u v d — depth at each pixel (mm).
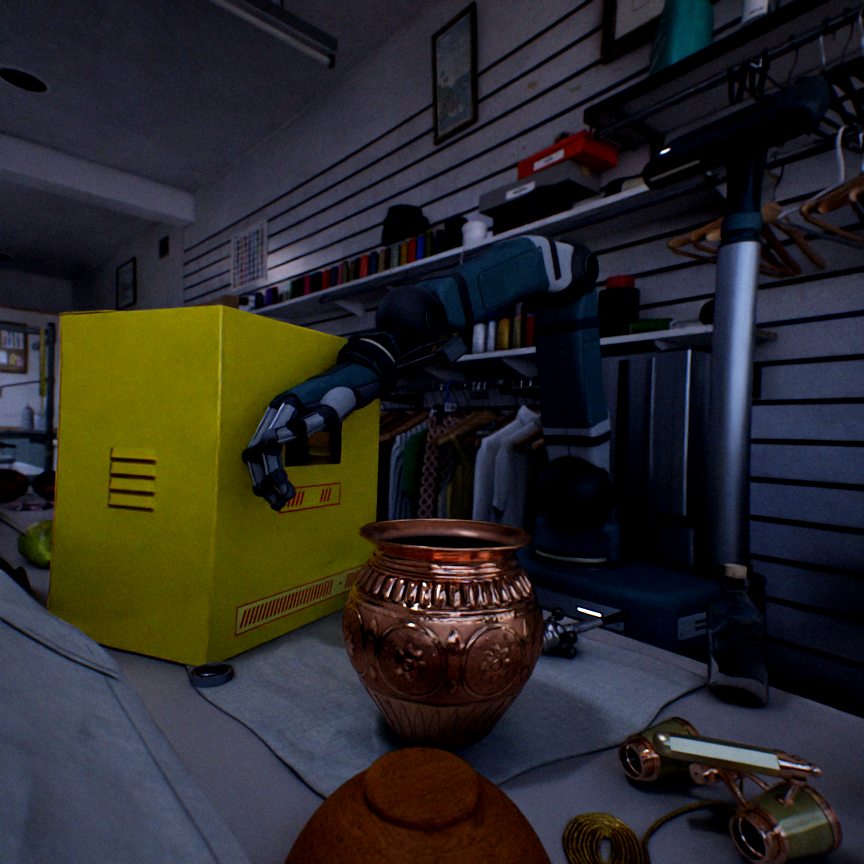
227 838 213
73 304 8029
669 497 958
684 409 942
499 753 390
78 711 240
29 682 226
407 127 2801
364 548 707
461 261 2146
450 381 2116
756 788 378
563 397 926
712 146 851
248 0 2502
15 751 165
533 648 367
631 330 1675
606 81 2015
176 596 525
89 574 575
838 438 1503
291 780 360
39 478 1659
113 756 222
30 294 7794
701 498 963
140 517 548
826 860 324
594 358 919
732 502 876
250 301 3717
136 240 6040
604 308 1827
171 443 532
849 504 1486
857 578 1475
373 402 715
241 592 538
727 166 901
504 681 354
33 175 4208
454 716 354
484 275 714
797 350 1570
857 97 1232
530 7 2270
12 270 7688
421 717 357
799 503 1558
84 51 3185
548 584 880
